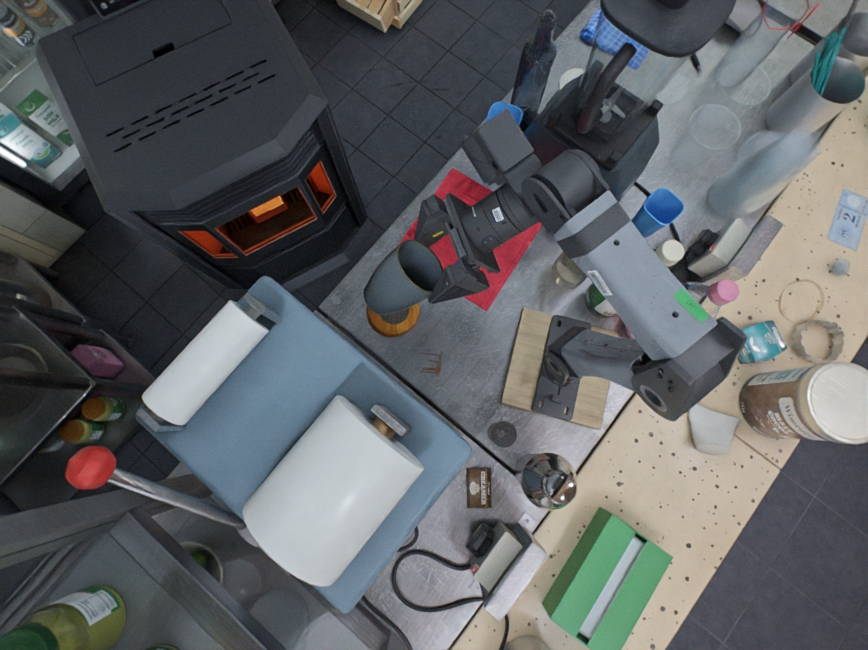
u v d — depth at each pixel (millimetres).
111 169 1141
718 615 1622
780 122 1005
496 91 2049
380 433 453
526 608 865
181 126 1163
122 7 1228
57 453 1599
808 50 1077
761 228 832
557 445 904
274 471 443
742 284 986
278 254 1662
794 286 984
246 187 1245
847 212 1016
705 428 912
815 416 755
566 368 802
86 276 1895
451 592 853
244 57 1202
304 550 400
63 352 1306
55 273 1883
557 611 800
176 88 1185
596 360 666
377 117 2029
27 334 1317
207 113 1170
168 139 1156
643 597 803
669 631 855
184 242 1410
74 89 1188
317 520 403
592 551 819
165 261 1905
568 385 900
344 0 2004
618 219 481
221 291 1877
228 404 546
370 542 514
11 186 1644
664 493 903
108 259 1909
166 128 1162
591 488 907
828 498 1696
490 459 900
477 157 561
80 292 1882
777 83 1060
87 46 1213
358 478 411
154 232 1282
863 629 1609
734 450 918
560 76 1070
